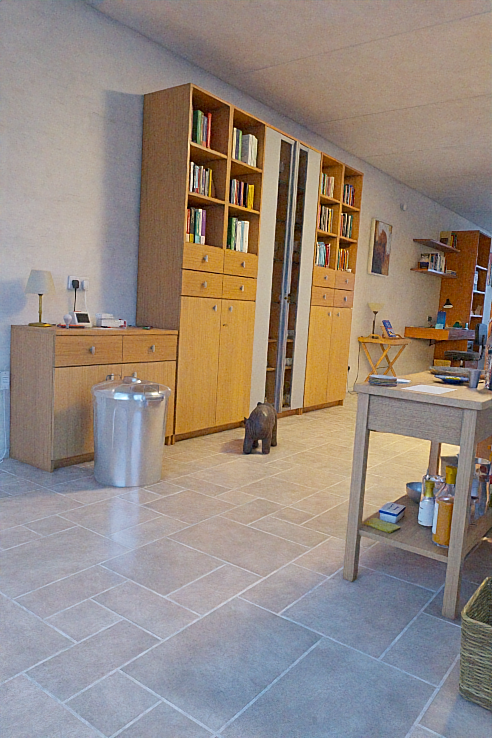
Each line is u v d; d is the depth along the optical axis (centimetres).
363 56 371.6
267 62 389.3
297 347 478.8
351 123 504.4
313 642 158.7
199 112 357.2
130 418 274.5
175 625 163.0
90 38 330.4
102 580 186.5
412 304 797.2
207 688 137.1
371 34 341.7
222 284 388.0
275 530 237.0
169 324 364.0
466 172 648.8
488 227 1021.2
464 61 370.1
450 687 142.8
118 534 223.7
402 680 144.5
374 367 658.3
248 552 214.3
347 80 411.5
